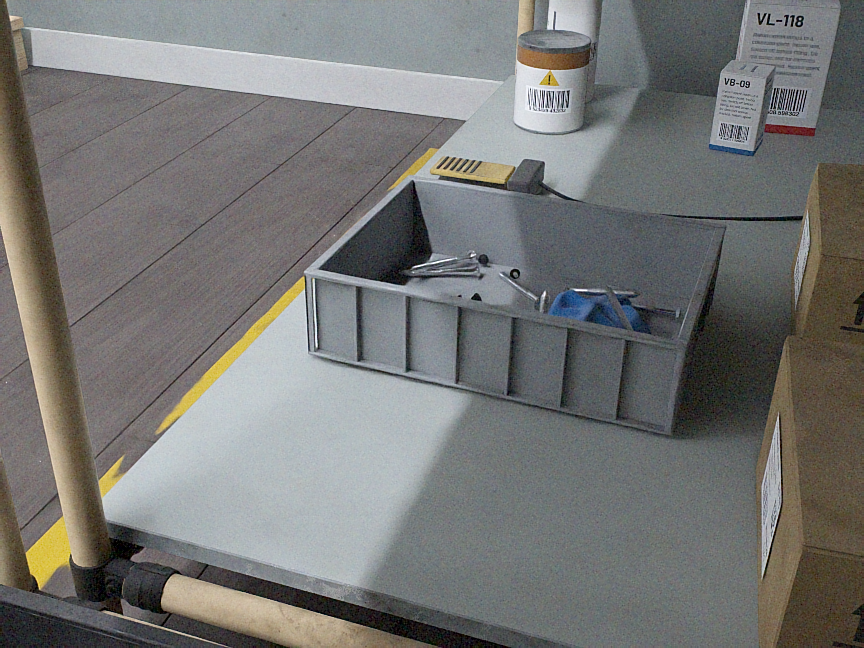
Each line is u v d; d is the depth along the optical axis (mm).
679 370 827
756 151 1470
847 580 571
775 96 1512
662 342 821
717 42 1730
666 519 777
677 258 1046
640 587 715
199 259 1417
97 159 1740
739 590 714
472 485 810
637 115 1604
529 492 803
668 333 1002
